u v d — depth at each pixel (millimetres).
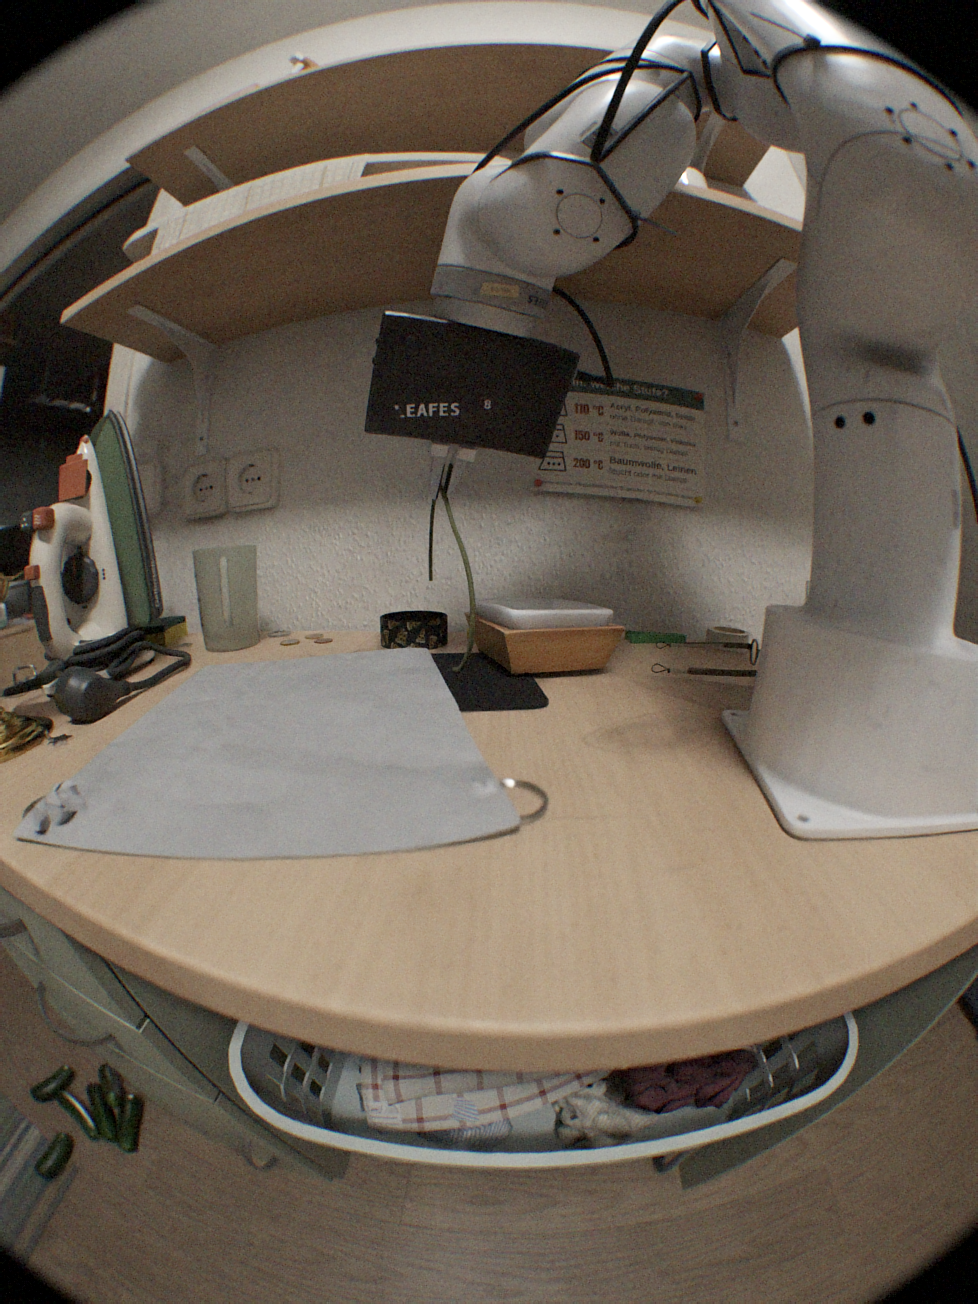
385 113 220
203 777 171
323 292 358
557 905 113
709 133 192
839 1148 254
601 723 244
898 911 80
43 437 2197
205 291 294
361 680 309
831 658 131
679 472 439
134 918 89
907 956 65
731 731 217
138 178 319
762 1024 72
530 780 184
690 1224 234
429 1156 173
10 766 150
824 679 135
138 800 145
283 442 469
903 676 107
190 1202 221
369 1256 218
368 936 101
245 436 468
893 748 112
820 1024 244
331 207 213
